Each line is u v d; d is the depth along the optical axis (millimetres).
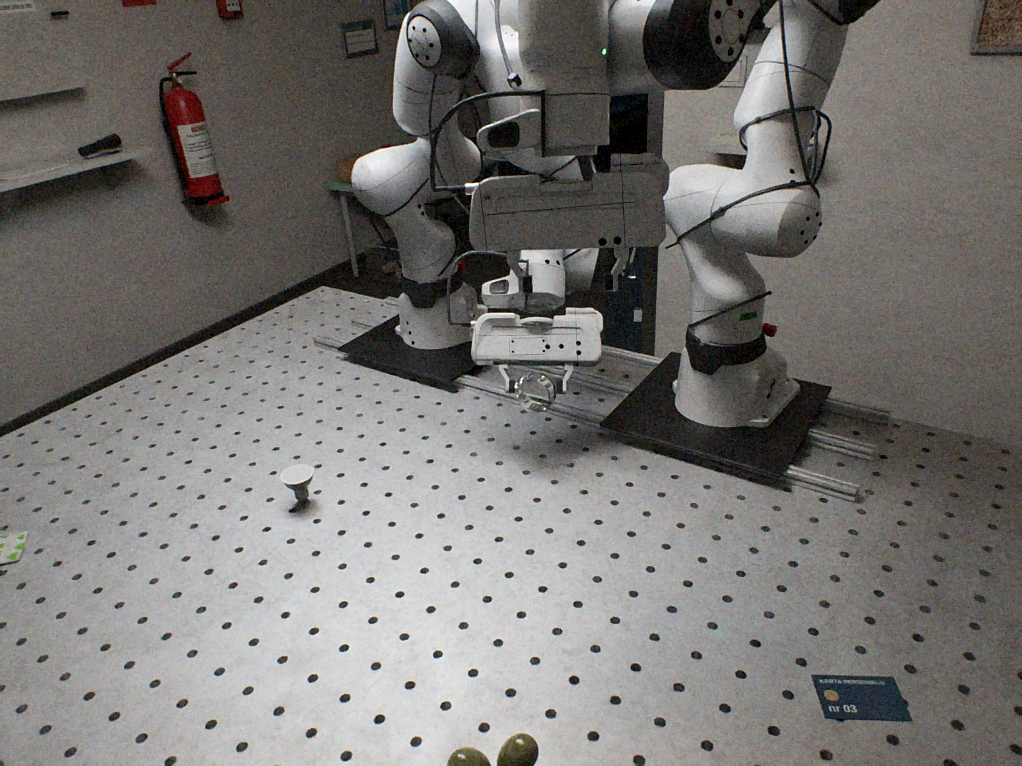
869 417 1241
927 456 1152
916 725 762
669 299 2589
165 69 2952
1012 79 1835
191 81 3056
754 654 850
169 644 914
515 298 1183
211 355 1613
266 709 825
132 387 1506
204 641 915
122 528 1116
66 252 2775
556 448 1230
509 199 766
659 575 966
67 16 2508
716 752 749
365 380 1473
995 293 2059
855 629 872
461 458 1221
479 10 1090
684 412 1241
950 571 943
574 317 1170
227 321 3453
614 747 761
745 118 1054
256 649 899
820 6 981
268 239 3559
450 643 890
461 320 1516
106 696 853
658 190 749
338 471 1210
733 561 980
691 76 702
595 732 779
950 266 2087
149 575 1023
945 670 817
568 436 1259
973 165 1955
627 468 1171
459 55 1083
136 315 3066
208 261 3303
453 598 953
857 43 1971
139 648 912
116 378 3046
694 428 1210
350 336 1655
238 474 1219
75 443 1333
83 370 2924
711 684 819
